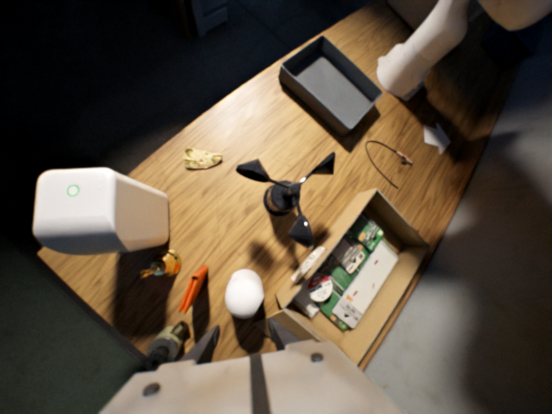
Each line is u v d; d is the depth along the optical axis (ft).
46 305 2.512
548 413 0.575
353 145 1.805
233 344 1.297
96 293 1.145
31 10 3.695
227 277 1.367
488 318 0.920
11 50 3.483
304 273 1.313
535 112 1.676
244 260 1.416
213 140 1.502
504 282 0.978
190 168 1.426
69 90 3.664
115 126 3.795
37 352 2.026
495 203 1.379
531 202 1.158
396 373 1.064
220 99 4.455
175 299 1.259
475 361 0.834
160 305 1.229
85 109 3.692
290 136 1.664
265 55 4.953
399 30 2.306
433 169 2.023
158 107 4.078
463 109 2.356
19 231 3.008
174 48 4.381
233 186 1.484
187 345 1.226
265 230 1.489
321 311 1.474
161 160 1.383
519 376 0.691
